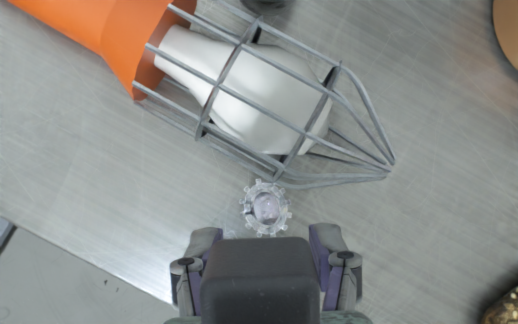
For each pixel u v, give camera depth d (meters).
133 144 0.290
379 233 0.297
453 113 0.303
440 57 0.304
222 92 0.241
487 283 0.301
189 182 0.291
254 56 0.230
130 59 0.234
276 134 0.242
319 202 0.296
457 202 0.301
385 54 0.302
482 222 0.302
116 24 0.236
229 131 0.249
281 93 0.235
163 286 0.288
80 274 1.110
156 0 0.234
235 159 0.258
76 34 0.248
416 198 0.300
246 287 0.095
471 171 0.303
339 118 0.299
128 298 1.114
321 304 0.293
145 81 0.258
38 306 1.101
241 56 0.242
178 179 0.291
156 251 0.288
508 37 0.292
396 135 0.300
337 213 0.296
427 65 0.304
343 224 0.296
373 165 0.250
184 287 0.163
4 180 0.284
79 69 0.289
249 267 0.101
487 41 0.307
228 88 0.228
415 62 0.303
